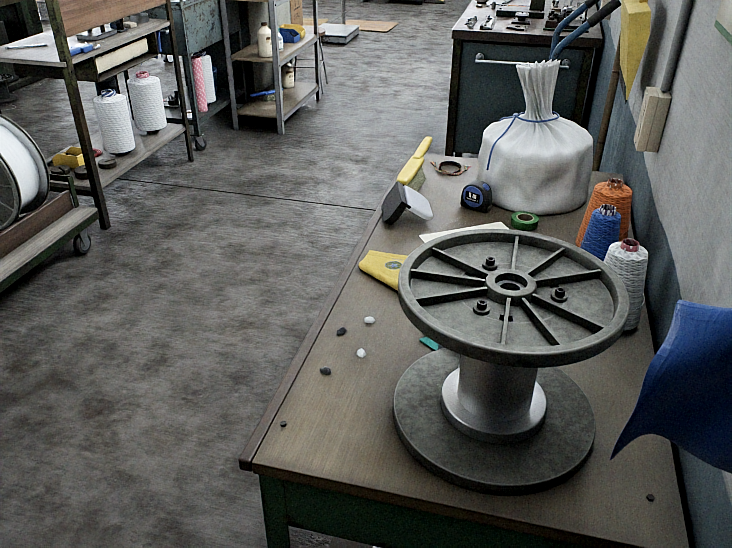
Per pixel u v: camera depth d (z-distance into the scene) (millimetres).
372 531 953
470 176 1746
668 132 1314
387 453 924
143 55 3346
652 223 1340
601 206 1222
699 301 941
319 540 1710
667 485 879
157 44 3348
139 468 1910
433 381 1021
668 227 1196
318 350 1119
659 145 1382
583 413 963
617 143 2029
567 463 882
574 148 1493
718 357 464
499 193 1575
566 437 922
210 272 2825
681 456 919
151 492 1837
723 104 964
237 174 3715
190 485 1859
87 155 2943
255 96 4564
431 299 834
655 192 1355
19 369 2279
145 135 3620
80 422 2065
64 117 4526
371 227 1498
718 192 926
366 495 883
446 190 1670
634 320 1143
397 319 1196
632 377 1064
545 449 903
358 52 6131
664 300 1147
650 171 1441
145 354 2352
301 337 2442
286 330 2478
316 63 4768
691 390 504
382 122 4476
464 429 923
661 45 1529
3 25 4913
